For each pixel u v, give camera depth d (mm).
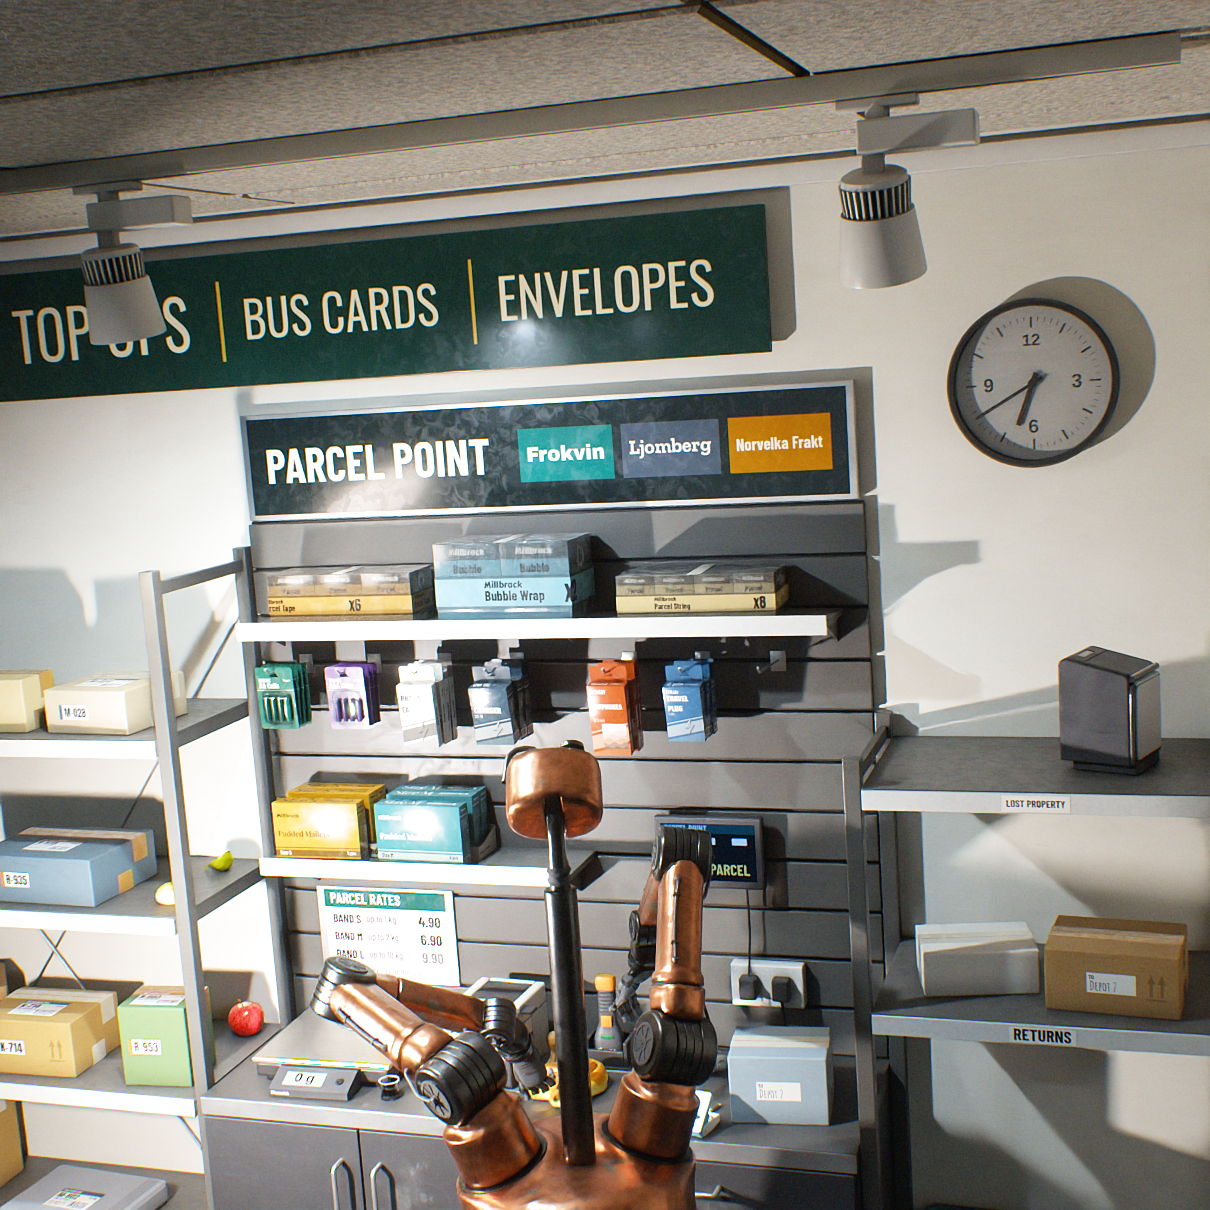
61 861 3435
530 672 3401
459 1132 2642
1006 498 3072
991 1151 3286
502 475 3343
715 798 3321
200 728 3423
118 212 2478
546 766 2571
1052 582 3071
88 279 2506
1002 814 3170
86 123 2142
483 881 3322
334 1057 3362
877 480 3140
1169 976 2781
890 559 3157
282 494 3504
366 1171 3249
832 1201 2954
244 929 3744
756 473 3181
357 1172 3256
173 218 2452
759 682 3254
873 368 3109
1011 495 3069
